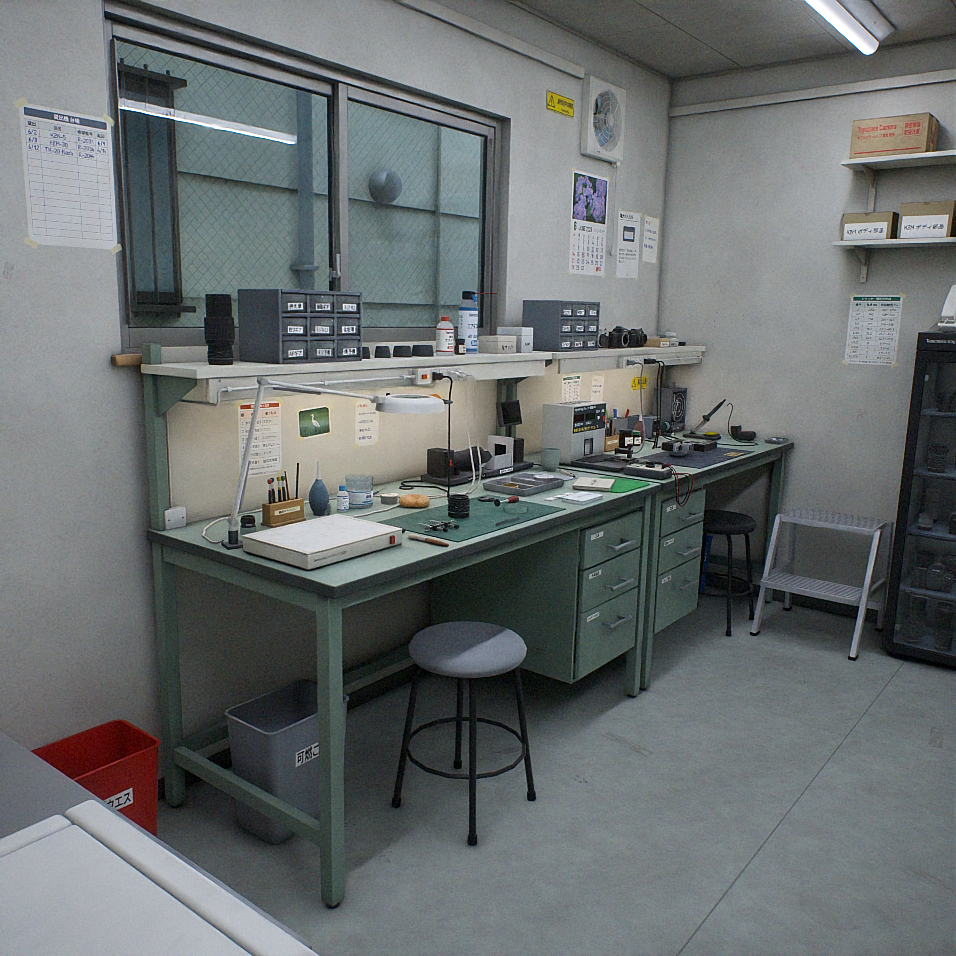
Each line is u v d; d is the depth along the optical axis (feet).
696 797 8.048
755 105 12.765
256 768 7.117
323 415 8.518
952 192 11.417
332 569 6.229
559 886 6.759
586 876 6.886
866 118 11.929
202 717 8.091
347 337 7.809
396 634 10.125
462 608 9.766
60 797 3.054
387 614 9.952
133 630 7.397
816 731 9.381
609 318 13.017
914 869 7.058
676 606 10.693
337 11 8.220
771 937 6.250
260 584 6.442
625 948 6.113
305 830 6.519
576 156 11.735
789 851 7.262
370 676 9.865
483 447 10.657
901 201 11.803
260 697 7.573
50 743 6.699
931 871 7.037
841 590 11.614
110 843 1.386
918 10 10.295
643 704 9.946
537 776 8.356
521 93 10.605
